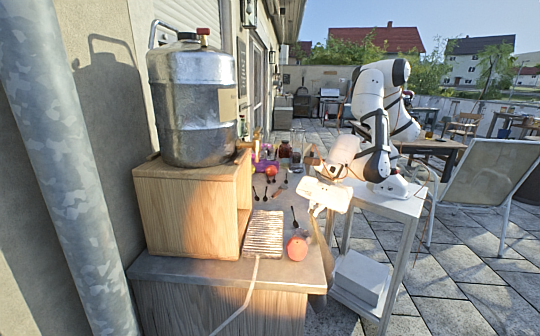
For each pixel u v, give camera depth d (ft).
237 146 2.214
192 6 3.961
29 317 1.322
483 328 4.401
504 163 5.437
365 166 2.447
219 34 5.490
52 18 1.052
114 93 1.896
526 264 6.021
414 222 3.226
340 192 2.370
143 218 2.087
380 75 2.650
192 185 1.932
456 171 5.712
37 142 1.096
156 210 2.046
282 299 2.080
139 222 2.301
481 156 5.431
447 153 8.536
